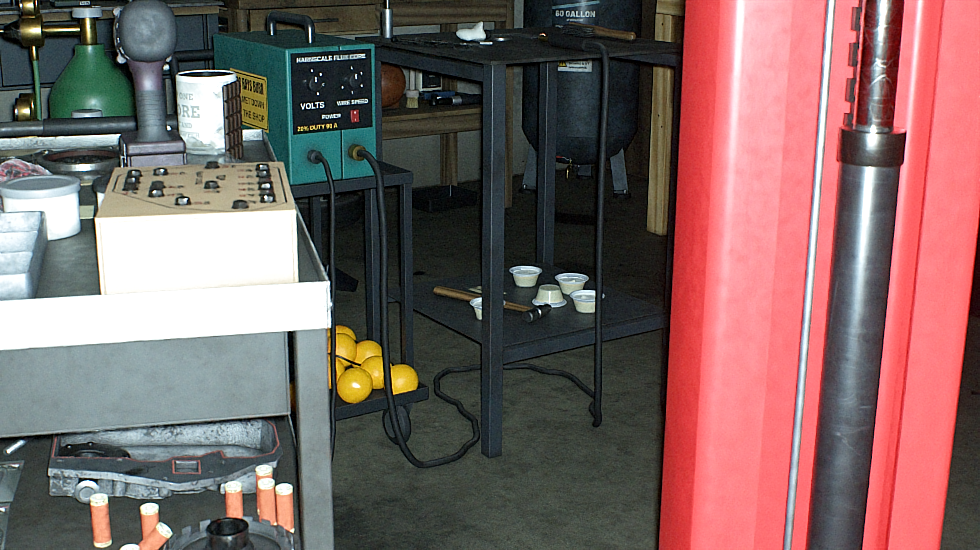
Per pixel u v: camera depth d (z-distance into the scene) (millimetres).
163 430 1757
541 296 3148
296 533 1558
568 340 2932
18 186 1466
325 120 2686
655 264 4465
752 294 1266
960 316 1288
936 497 1344
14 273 1194
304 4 4535
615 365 3472
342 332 3100
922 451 1327
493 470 2817
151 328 1216
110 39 4107
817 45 1386
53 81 4036
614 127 5363
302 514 1313
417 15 4837
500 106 2665
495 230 2733
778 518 1545
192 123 1955
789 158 1420
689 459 1358
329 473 1305
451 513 2614
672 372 1442
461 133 5698
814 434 1516
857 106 1313
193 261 1229
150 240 1215
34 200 1445
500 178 2708
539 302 3173
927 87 1385
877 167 1304
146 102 1575
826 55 1237
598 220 2830
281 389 1311
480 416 3116
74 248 1430
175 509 1616
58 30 2543
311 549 1323
